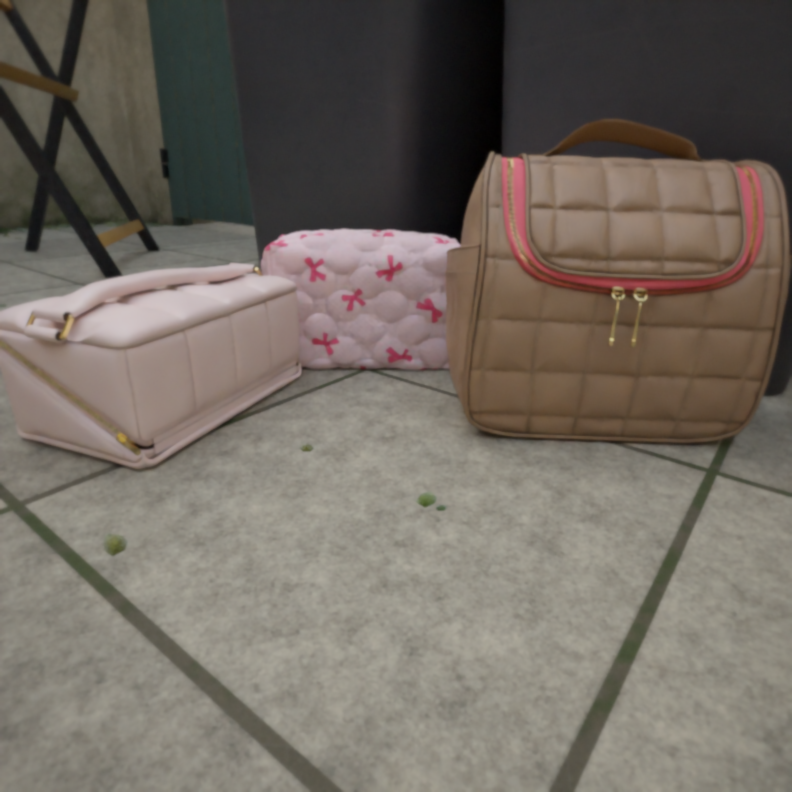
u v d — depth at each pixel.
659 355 0.474
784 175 0.552
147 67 2.064
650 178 0.459
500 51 0.938
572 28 0.625
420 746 0.242
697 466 0.484
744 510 0.421
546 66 0.656
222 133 1.890
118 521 0.389
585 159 0.470
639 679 0.277
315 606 0.318
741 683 0.275
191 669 0.276
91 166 2.177
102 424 0.448
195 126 1.967
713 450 0.513
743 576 0.351
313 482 0.444
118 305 0.459
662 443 0.524
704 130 0.581
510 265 0.457
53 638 0.291
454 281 0.492
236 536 0.377
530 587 0.337
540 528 0.394
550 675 0.278
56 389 0.454
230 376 0.526
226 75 1.795
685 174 0.460
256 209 1.062
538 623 0.310
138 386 0.425
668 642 0.299
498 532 0.388
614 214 0.451
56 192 1.103
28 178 2.017
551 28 0.638
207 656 0.284
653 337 0.470
